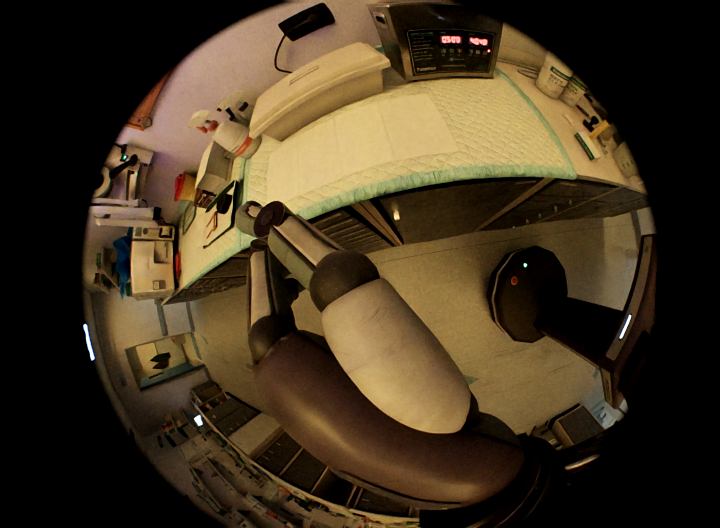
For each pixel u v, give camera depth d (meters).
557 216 0.566
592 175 0.111
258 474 0.834
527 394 0.866
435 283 1.103
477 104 0.195
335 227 0.467
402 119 0.248
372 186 0.278
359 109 0.270
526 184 0.259
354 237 0.628
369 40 0.150
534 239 0.854
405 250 1.148
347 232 0.544
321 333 1.382
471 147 0.219
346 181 0.292
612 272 0.489
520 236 0.893
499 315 0.775
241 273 0.816
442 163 0.240
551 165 0.163
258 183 0.367
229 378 2.142
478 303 1.021
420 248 1.119
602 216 0.418
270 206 0.056
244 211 0.062
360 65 0.159
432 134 0.236
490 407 0.981
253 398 1.926
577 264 0.706
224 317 1.917
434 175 0.246
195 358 2.964
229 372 2.097
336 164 0.294
